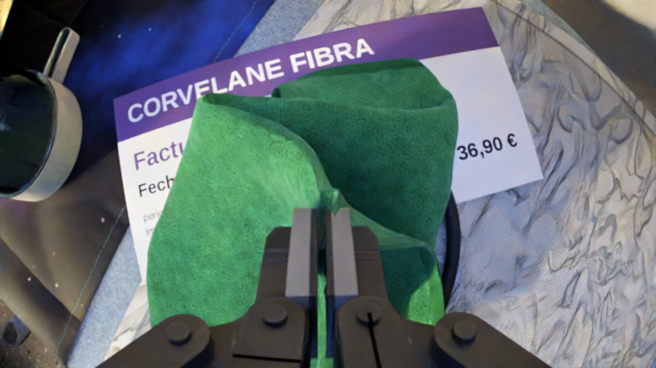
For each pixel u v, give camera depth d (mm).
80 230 196
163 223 175
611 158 181
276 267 97
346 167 160
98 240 195
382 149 152
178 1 205
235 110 144
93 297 193
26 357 1088
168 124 196
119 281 193
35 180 175
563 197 182
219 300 175
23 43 213
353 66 190
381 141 151
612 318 173
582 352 172
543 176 183
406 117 153
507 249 182
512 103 186
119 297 192
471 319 73
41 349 1086
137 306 190
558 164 183
